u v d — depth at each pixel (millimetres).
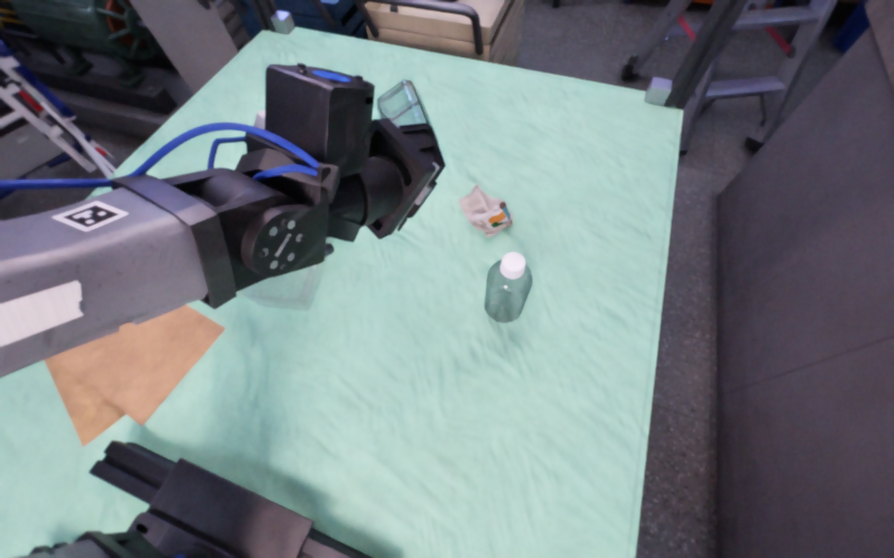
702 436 1247
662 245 629
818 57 2195
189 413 523
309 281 619
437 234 655
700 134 1924
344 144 263
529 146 751
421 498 464
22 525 465
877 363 790
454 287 604
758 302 1228
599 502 456
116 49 1719
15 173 1713
